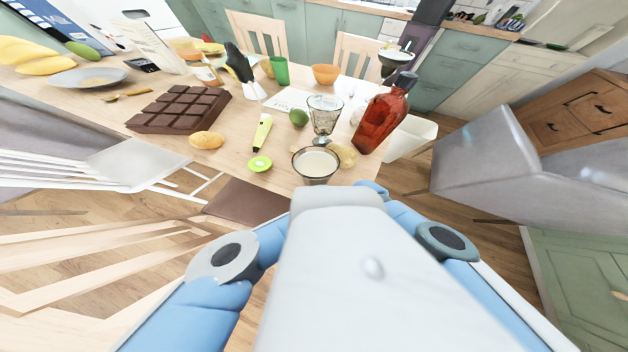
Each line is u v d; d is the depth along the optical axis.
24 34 0.967
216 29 1.726
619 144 0.605
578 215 0.491
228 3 1.419
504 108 0.648
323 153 0.203
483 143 0.634
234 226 0.491
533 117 1.224
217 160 0.300
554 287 0.723
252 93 0.426
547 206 0.509
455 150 0.781
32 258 0.179
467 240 0.050
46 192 0.852
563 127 1.000
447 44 1.126
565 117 1.021
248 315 0.633
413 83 0.173
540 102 1.240
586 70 1.253
